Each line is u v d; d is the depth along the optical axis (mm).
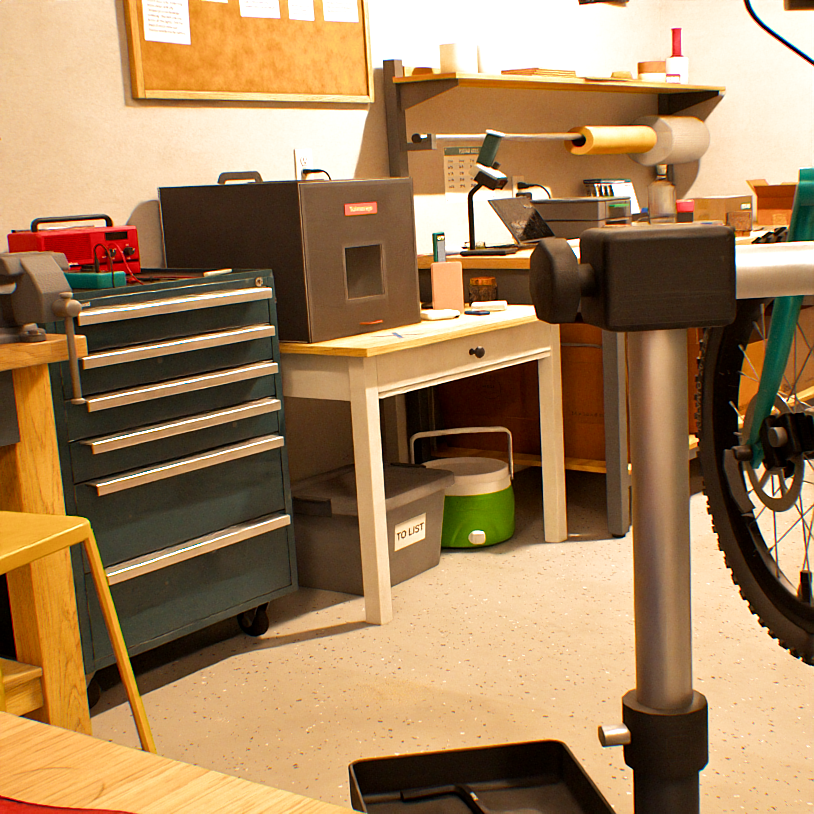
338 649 3099
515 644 3083
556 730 2607
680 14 5361
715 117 5371
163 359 2783
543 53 4746
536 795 1050
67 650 2549
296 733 2643
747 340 1507
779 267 845
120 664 2095
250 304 2973
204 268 3317
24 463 2434
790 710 2654
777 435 1299
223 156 3558
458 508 3814
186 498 2869
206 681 2936
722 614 3226
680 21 5367
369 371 3128
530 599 3397
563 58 4854
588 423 4007
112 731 2690
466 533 3831
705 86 5147
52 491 2489
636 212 5005
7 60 3006
